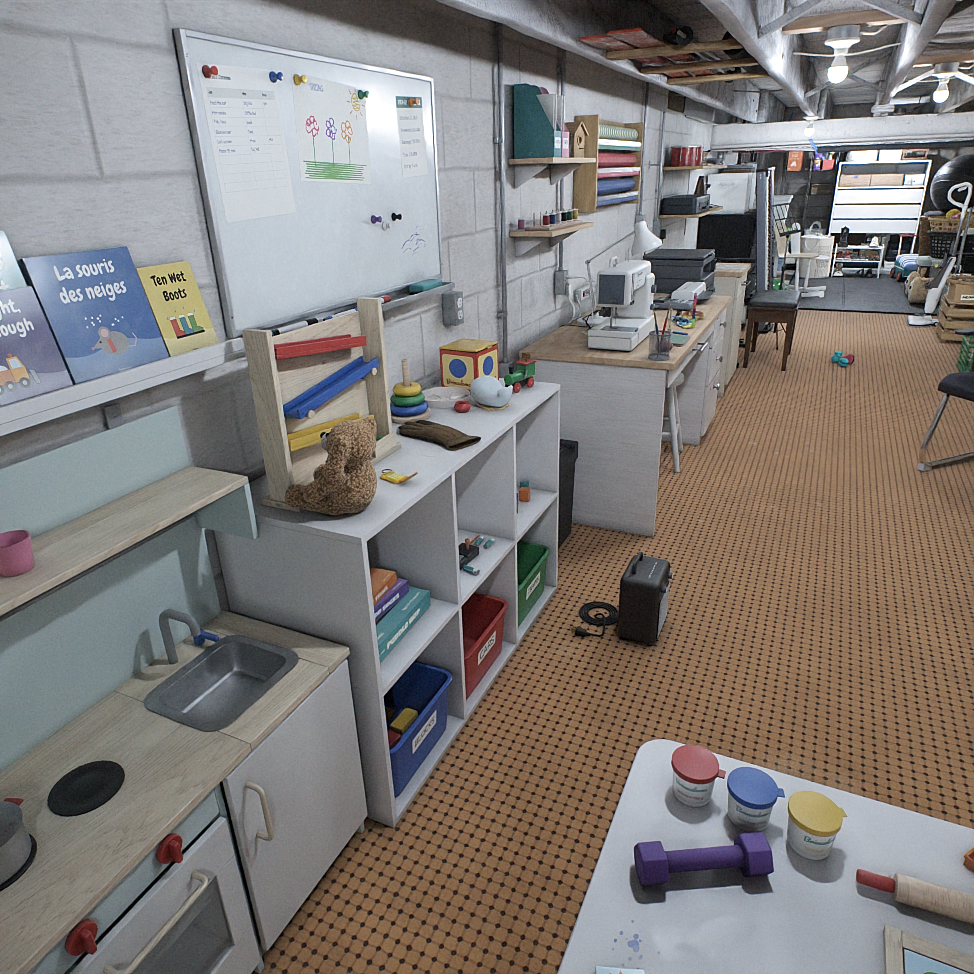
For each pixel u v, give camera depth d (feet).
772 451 12.216
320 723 4.540
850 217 29.983
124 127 3.942
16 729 3.854
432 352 7.467
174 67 4.172
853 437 12.718
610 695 6.688
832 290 26.819
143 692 4.363
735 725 6.284
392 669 5.132
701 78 9.508
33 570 3.453
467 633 7.447
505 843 5.250
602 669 7.039
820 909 3.052
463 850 5.206
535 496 7.781
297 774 4.392
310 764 4.506
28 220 3.550
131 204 4.051
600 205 11.781
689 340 9.582
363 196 5.918
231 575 5.088
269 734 4.101
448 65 6.912
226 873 3.917
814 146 19.292
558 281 10.414
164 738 3.997
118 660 4.393
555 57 9.261
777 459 11.881
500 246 8.596
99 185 3.861
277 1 4.815
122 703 4.276
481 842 5.264
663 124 14.699
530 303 9.740
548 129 8.167
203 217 4.523
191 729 4.056
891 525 9.624
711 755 3.589
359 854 5.201
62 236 3.718
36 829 3.457
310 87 5.155
